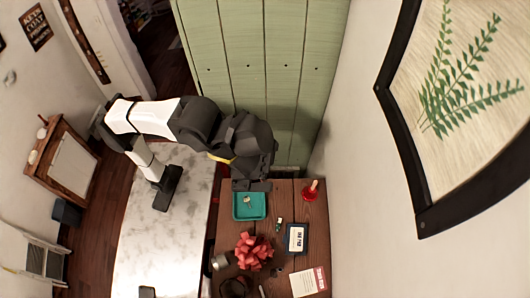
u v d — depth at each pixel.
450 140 0.165
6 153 0.775
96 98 2.004
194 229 0.689
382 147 0.361
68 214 1.363
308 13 0.459
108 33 1.433
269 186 0.421
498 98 0.080
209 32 0.526
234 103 0.790
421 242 0.212
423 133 0.221
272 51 0.580
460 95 0.139
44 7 0.818
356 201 0.483
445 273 0.143
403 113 0.270
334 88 0.657
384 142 0.352
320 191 0.768
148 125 0.350
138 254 0.639
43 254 0.987
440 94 0.176
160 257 0.636
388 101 0.300
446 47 0.144
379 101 0.333
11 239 0.699
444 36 0.141
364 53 0.400
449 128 0.166
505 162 0.073
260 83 0.694
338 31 0.493
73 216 1.432
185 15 0.473
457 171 0.152
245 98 0.759
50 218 1.260
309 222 0.709
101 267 1.319
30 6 0.631
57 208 1.356
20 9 0.524
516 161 0.058
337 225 0.617
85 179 1.614
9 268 0.558
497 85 0.078
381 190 0.359
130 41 1.658
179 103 0.344
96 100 2.009
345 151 0.578
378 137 0.377
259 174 0.419
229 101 0.775
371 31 0.345
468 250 0.116
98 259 1.356
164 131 0.339
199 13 0.471
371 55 0.368
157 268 0.614
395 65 0.264
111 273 1.299
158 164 0.613
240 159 0.397
